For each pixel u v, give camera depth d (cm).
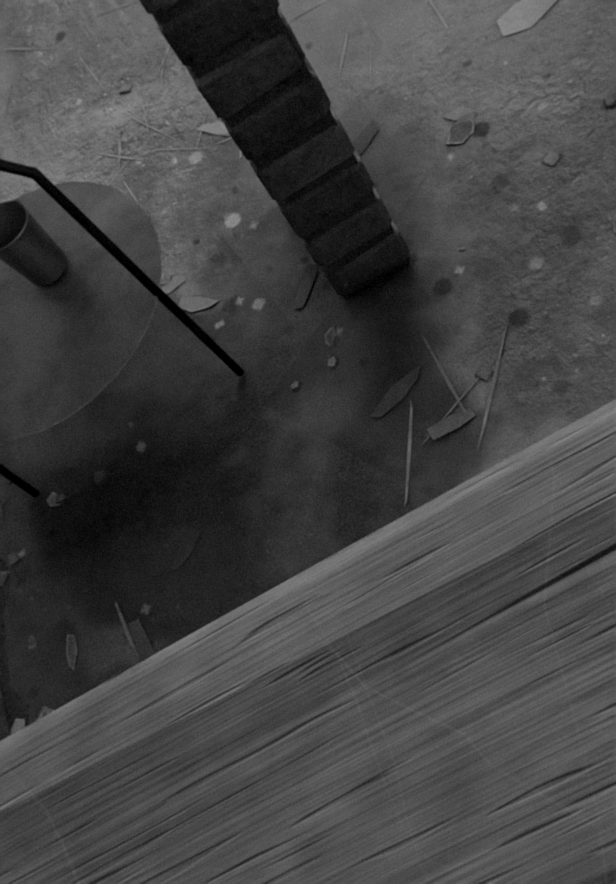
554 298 129.5
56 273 132.3
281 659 13.2
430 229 140.9
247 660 13.3
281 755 12.7
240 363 144.3
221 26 102.1
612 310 125.9
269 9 102.5
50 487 148.4
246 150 115.1
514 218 136.5
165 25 100.4
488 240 136.6
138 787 13.2
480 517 12.9
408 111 150.7
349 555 13.4
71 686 133.9
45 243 129.2
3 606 143.1
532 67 145.2
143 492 141.8
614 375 122.4
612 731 11.4
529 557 12.5
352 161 122.2
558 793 11.3
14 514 148.9
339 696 12.7
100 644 134.7
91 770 13.6
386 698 12.4
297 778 12.5
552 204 135.1
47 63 187.2
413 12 158.0
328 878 11.9
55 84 184.1
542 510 12.6
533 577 12.3
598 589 12.0
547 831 11.2
